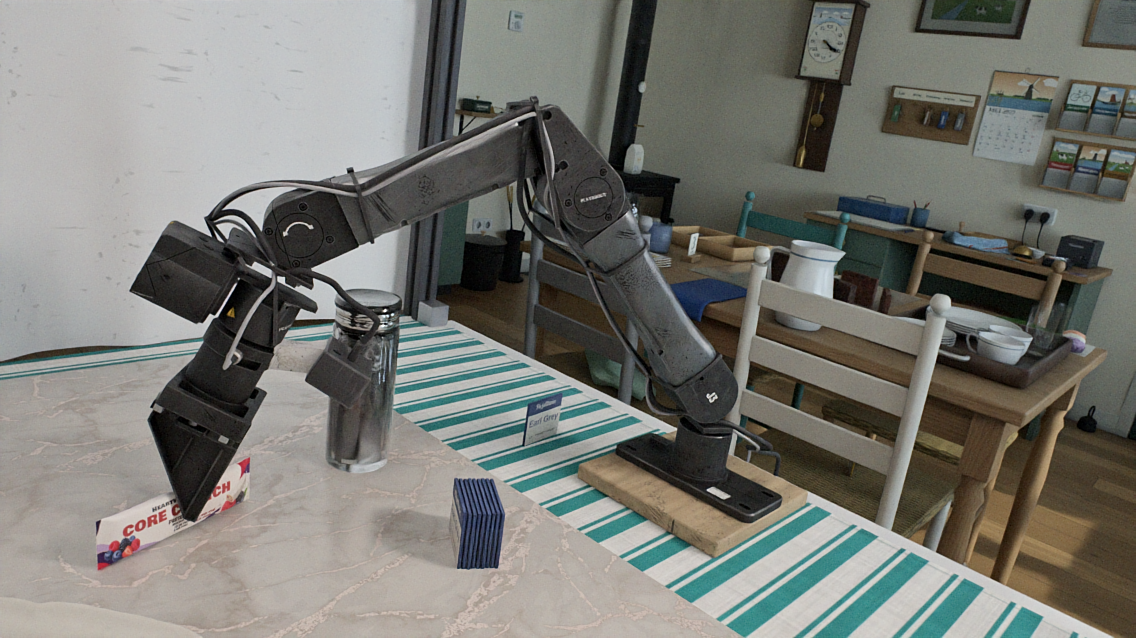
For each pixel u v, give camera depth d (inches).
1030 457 78.60
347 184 25.36
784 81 182.14
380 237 51.90
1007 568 81.07
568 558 28.68
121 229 40.04
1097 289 139.58
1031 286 83.15
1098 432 143.52
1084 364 68.59
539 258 78.51
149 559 25.07
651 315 30.54
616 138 191.63
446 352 48.17
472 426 38.54
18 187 36.55
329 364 26.11
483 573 27.05
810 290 64.31
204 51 40.54
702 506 32.62
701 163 199.91
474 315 157.45
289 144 46.27
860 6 164.94
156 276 24.02
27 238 37.50
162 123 39.92
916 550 33.29
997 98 151.71
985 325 72.58
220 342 25.42
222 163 43.14
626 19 200.66
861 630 27.13
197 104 40.96
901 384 58.40
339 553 26.93
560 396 38.44
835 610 28.07
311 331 48.24
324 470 32.17
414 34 49.68
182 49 39.65
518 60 178.96
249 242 26.07
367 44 47.05
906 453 55.36
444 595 25.60
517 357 49.53
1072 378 63.70
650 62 207.54
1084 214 143.91
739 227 105.74
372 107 48.50
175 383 24.90
